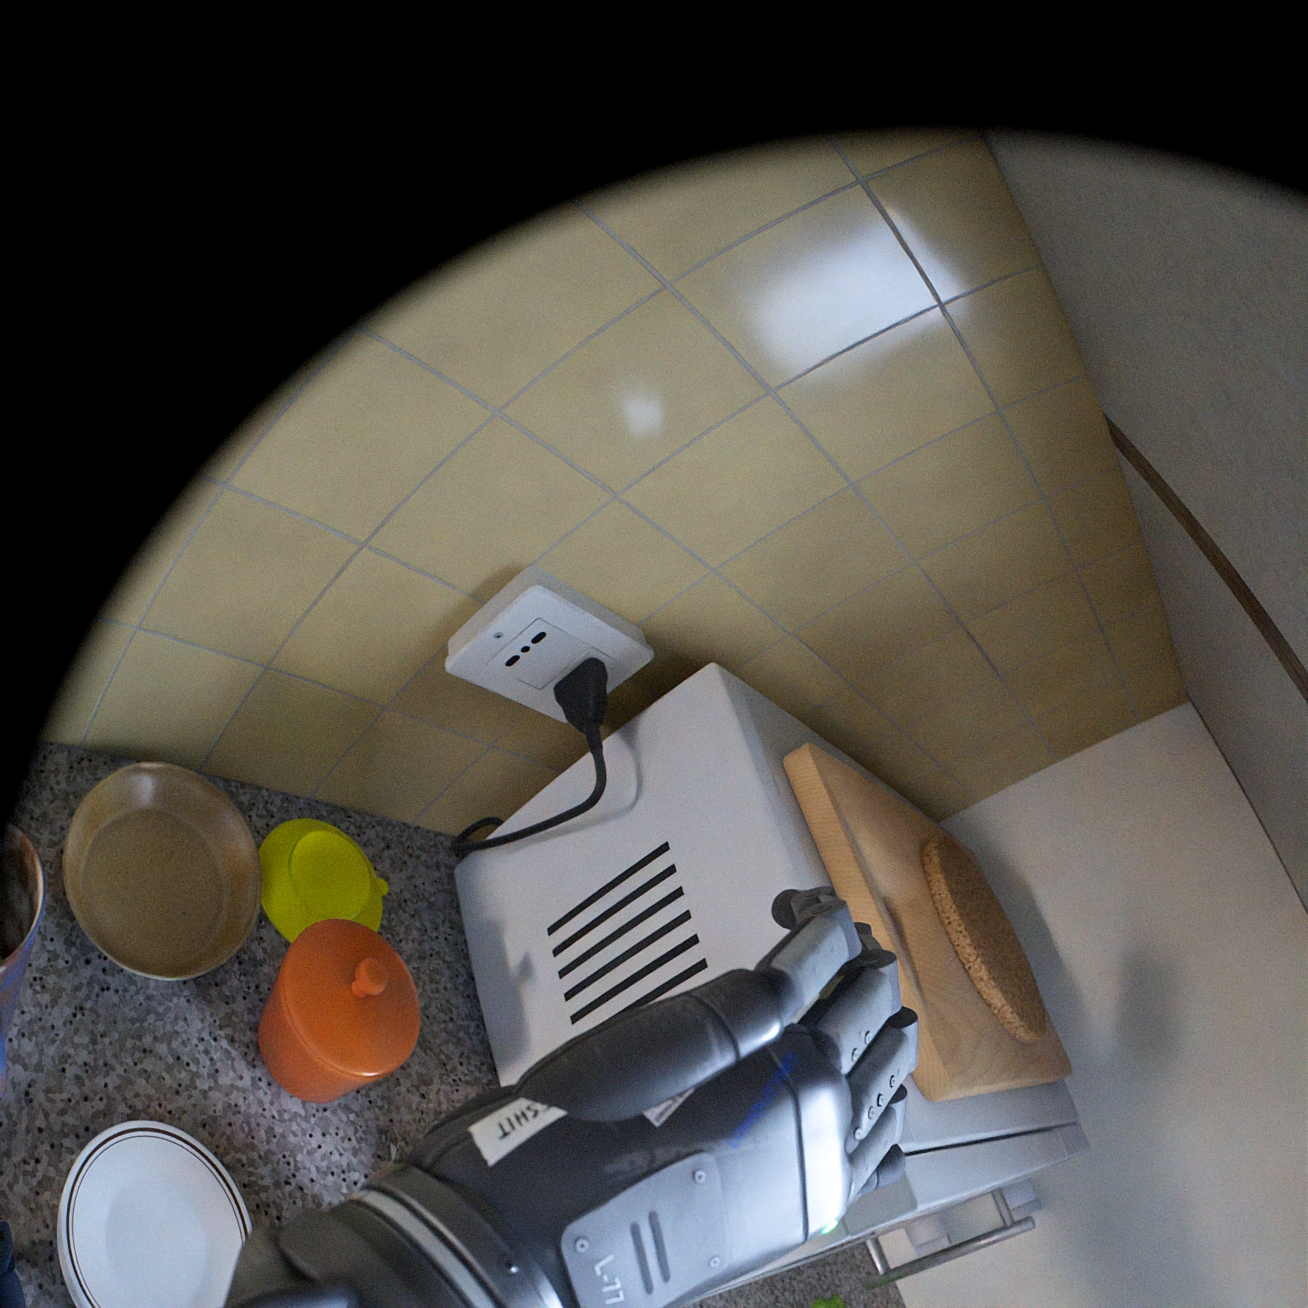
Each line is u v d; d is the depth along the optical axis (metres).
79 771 0.270
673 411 0.320
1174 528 0.453
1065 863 0.920
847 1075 0.233
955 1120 0.536
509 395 0.262
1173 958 0.883
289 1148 0.380
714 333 0.278
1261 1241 0.854
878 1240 0.989
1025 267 0.282
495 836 0.547
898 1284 0.987
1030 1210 0.832
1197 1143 0.876
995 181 0.219
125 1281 0.242
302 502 0.248
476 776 0.541
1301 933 0.837
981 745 0.822
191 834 0.351
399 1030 0.408
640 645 0.469
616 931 0.505
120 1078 0.283
